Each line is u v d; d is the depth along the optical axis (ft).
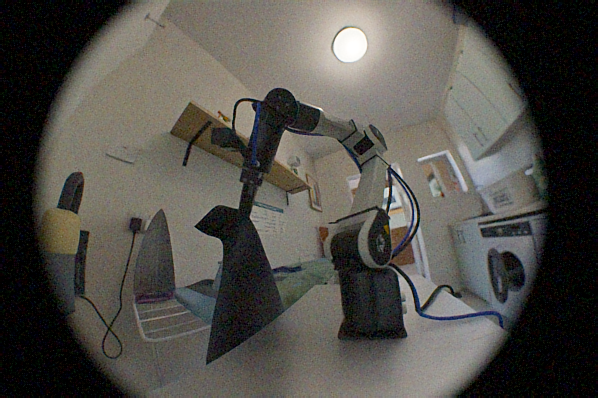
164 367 0.814
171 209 1.647
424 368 0.182
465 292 3.077
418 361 0.216
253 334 0.559
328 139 7.202
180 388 0.181
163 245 1.096
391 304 0.446
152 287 0.887
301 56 3.299
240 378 0.272
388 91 4.358
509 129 1.311
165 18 1.492
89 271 0.651
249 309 0.621
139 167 1.349
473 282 2.678
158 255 1.029
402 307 0.434
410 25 1.947
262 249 0.849
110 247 0.906
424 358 0.215
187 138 1.974
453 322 0.290
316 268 2.284
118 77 1.004
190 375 0.243
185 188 1.898
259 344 0.468
